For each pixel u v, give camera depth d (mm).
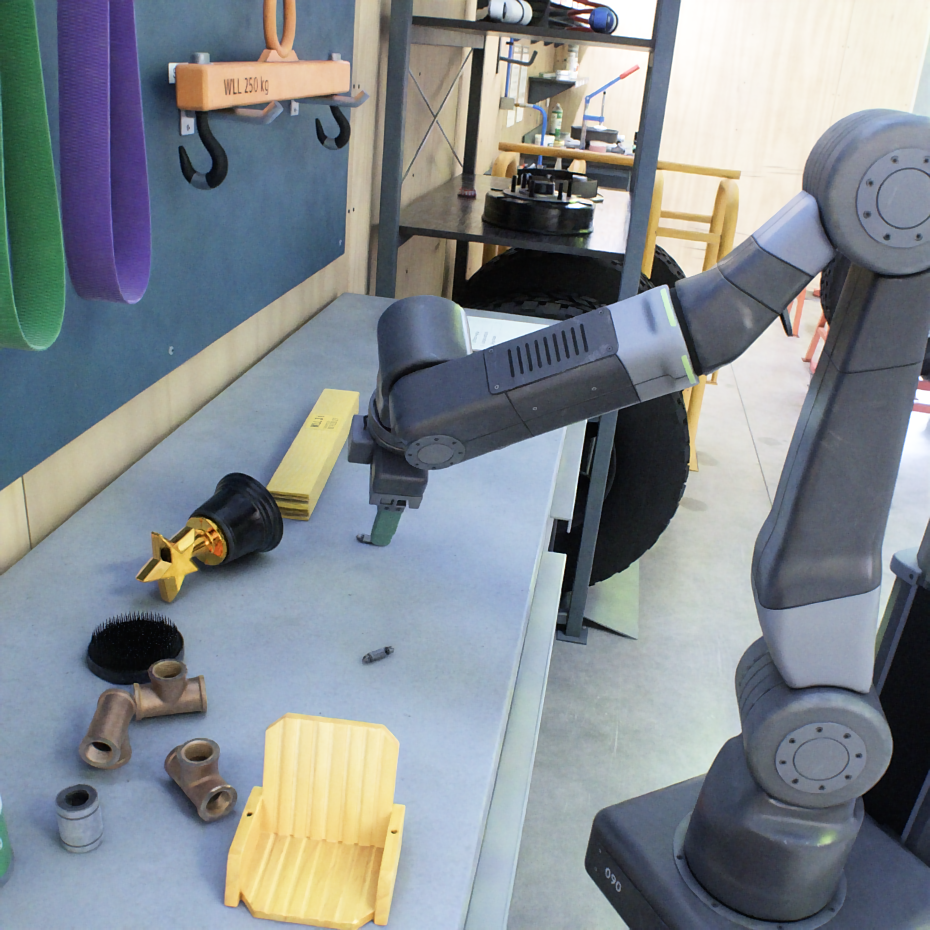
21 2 686
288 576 947
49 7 830
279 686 789
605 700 2256
